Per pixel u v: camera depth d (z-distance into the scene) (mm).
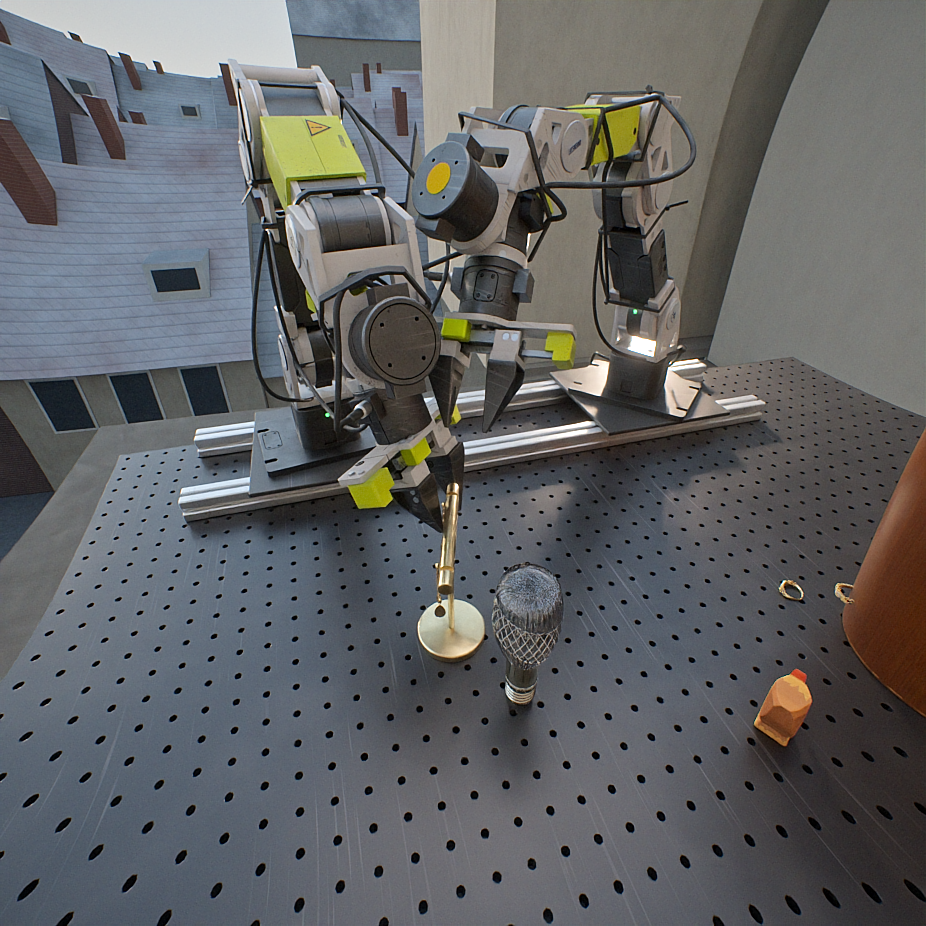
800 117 2157
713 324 3077
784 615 521
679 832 369
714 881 350
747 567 574
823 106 2077
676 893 344
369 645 493
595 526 628
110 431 2249
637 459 744
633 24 2100
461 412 834
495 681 463
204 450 745
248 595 543
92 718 439
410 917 332
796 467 728
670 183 582
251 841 365
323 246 378
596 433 749
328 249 379
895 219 1861
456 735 424
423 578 561
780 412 854
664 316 722
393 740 421
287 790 390
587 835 366
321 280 358
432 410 482
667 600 537
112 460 2069
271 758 409
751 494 679
